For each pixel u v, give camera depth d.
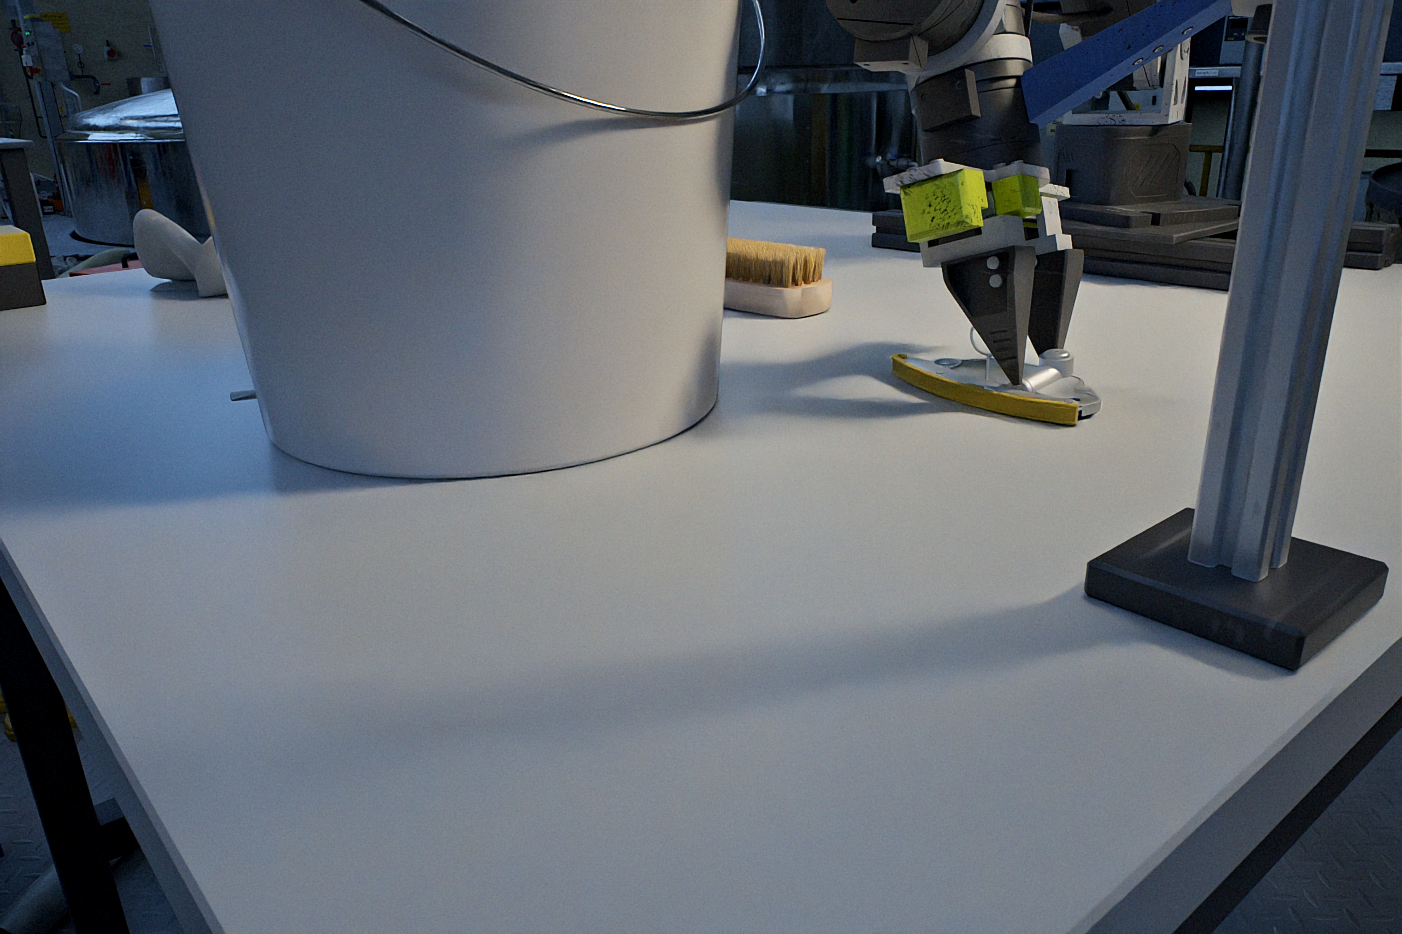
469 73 0.352
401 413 0.404
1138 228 0.749
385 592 0.325
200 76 0.377
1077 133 0.816
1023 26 0.482
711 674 0.275
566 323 0.399
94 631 0.307
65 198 8.272
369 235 0.374
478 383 0.398
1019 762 0.236
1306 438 0.285
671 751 0.244
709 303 0.456
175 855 0.217
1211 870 0.230
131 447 0.466
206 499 0.404
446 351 0.392
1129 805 0.221
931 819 0.219
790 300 0.664
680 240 0.421
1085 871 0.204
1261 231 0.265
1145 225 0.752
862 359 0.572
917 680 0.269
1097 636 0.287
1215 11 0.441
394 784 0.235
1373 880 1.188
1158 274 0.744
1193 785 0.227
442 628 0.302
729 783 0.232
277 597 0.324
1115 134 0.784
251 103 0.367
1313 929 1.124
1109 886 0.200
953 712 0.255
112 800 1.038
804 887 0.202
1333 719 0.263
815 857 0.210
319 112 0.358
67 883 0.994
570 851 0.213
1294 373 0.268
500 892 0.203
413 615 0.310
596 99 0.372
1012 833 0.214
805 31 3.577
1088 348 0.580
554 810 0.225
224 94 0.372
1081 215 0.790
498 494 0.400
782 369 0.557
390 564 0.344
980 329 0.471
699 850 0.212
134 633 0.305
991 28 0.446
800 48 3.588
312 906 0.201
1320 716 0.255
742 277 0.691
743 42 3.506
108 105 6.768
